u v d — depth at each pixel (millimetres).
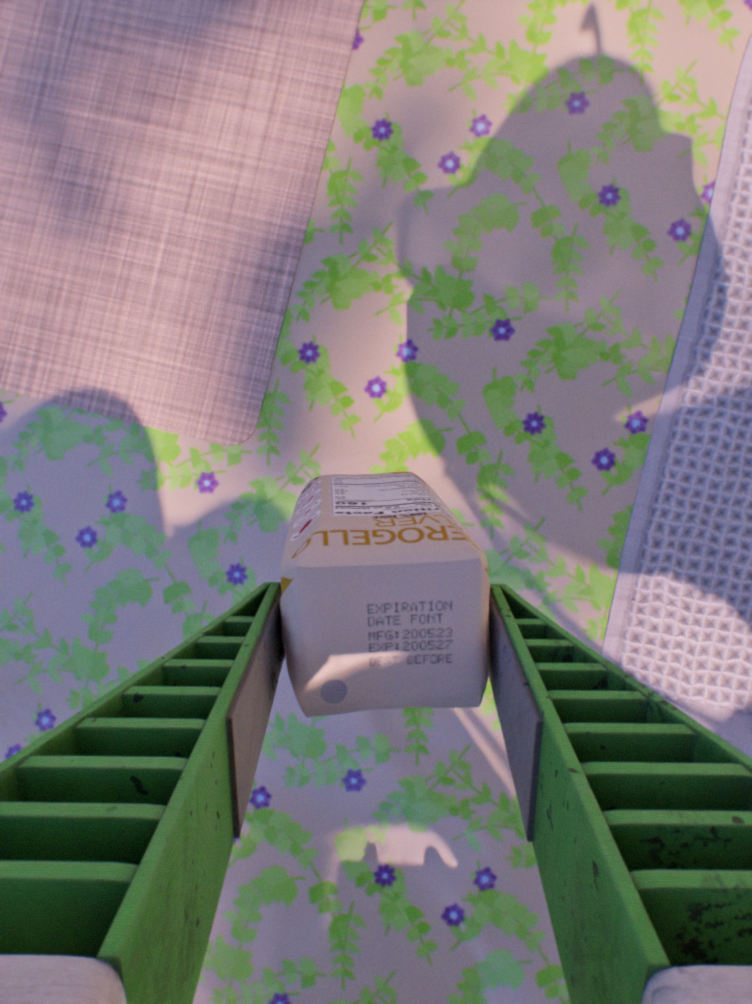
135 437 441
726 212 417
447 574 145
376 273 433
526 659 132
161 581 439
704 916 79
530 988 420
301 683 148
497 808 423
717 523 415
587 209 425
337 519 162
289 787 432
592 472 422
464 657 148
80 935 82
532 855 422
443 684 150
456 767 425
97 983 67
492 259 428
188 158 440
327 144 434
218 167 439
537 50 428
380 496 190
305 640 145
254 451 436
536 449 425
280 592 169
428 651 148
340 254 434
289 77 436
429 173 431
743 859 90
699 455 416
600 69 425
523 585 424
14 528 446
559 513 423
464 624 147
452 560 145
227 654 141
